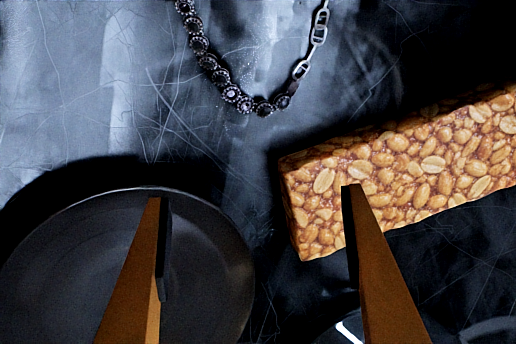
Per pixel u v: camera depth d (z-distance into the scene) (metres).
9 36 0.367
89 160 0.403
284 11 0.397
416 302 0.500
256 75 0.407
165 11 0.381
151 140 0.407
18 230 0.409
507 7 0.429
